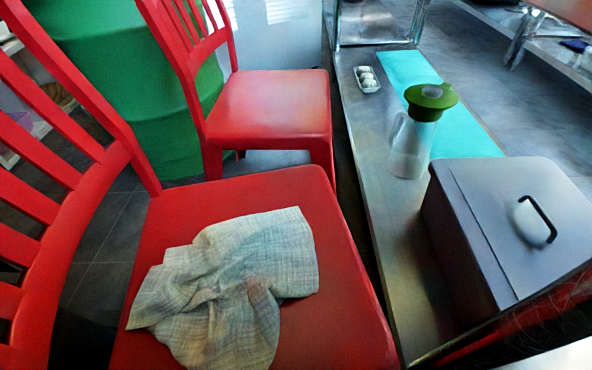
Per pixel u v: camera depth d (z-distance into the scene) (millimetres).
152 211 477
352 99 1181
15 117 1419
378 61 1450
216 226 430
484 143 926
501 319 240
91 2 672
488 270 439
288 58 1685
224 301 365
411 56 1473
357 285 368
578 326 172
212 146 660
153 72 842
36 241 271
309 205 476
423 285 594
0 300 217
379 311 345
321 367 305
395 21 1917
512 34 1686
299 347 322
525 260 447
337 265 392
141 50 790
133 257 902
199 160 1141
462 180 580
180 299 348
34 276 254
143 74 832
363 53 1538
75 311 785
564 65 1342
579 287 165
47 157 306
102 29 717
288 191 503
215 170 719
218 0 728
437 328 533
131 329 342
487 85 1618
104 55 764
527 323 208
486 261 450
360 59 1481
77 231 319
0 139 261
